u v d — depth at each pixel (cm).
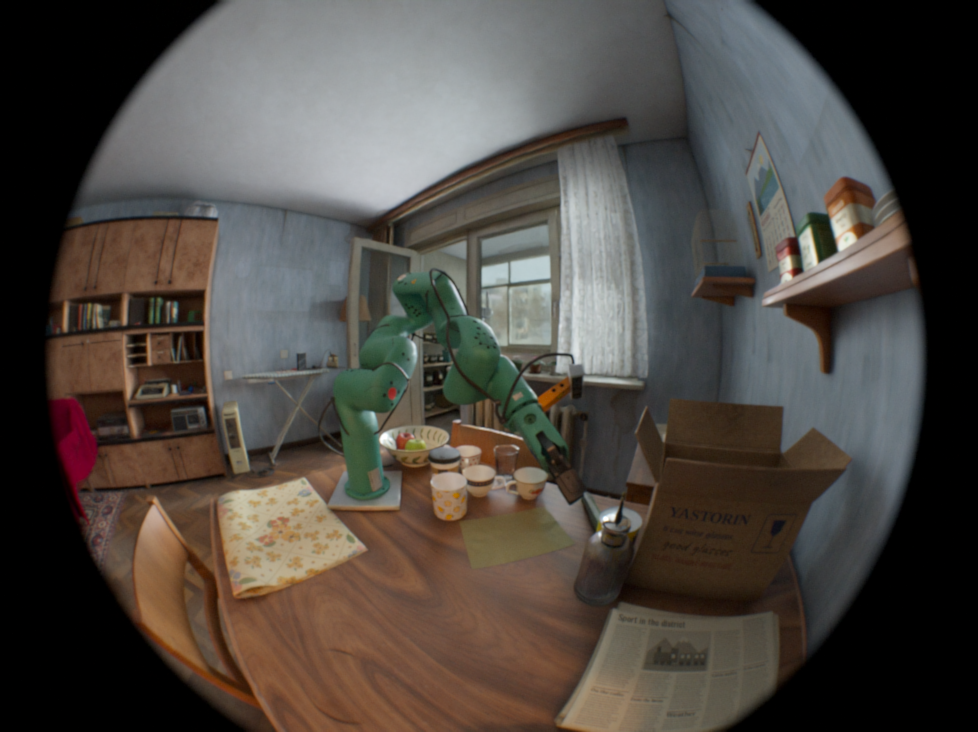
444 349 417.4
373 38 54.7
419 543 43.3
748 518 19.0
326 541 38.5
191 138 54.6
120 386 59.3
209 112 47.2
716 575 20.1
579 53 67.6
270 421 210.9
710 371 121.1
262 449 199.9
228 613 12.9
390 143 145.6
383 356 58.1
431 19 49.8
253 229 180.4
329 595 26.1
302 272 233.7
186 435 113.1
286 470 181.2
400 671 15.8
